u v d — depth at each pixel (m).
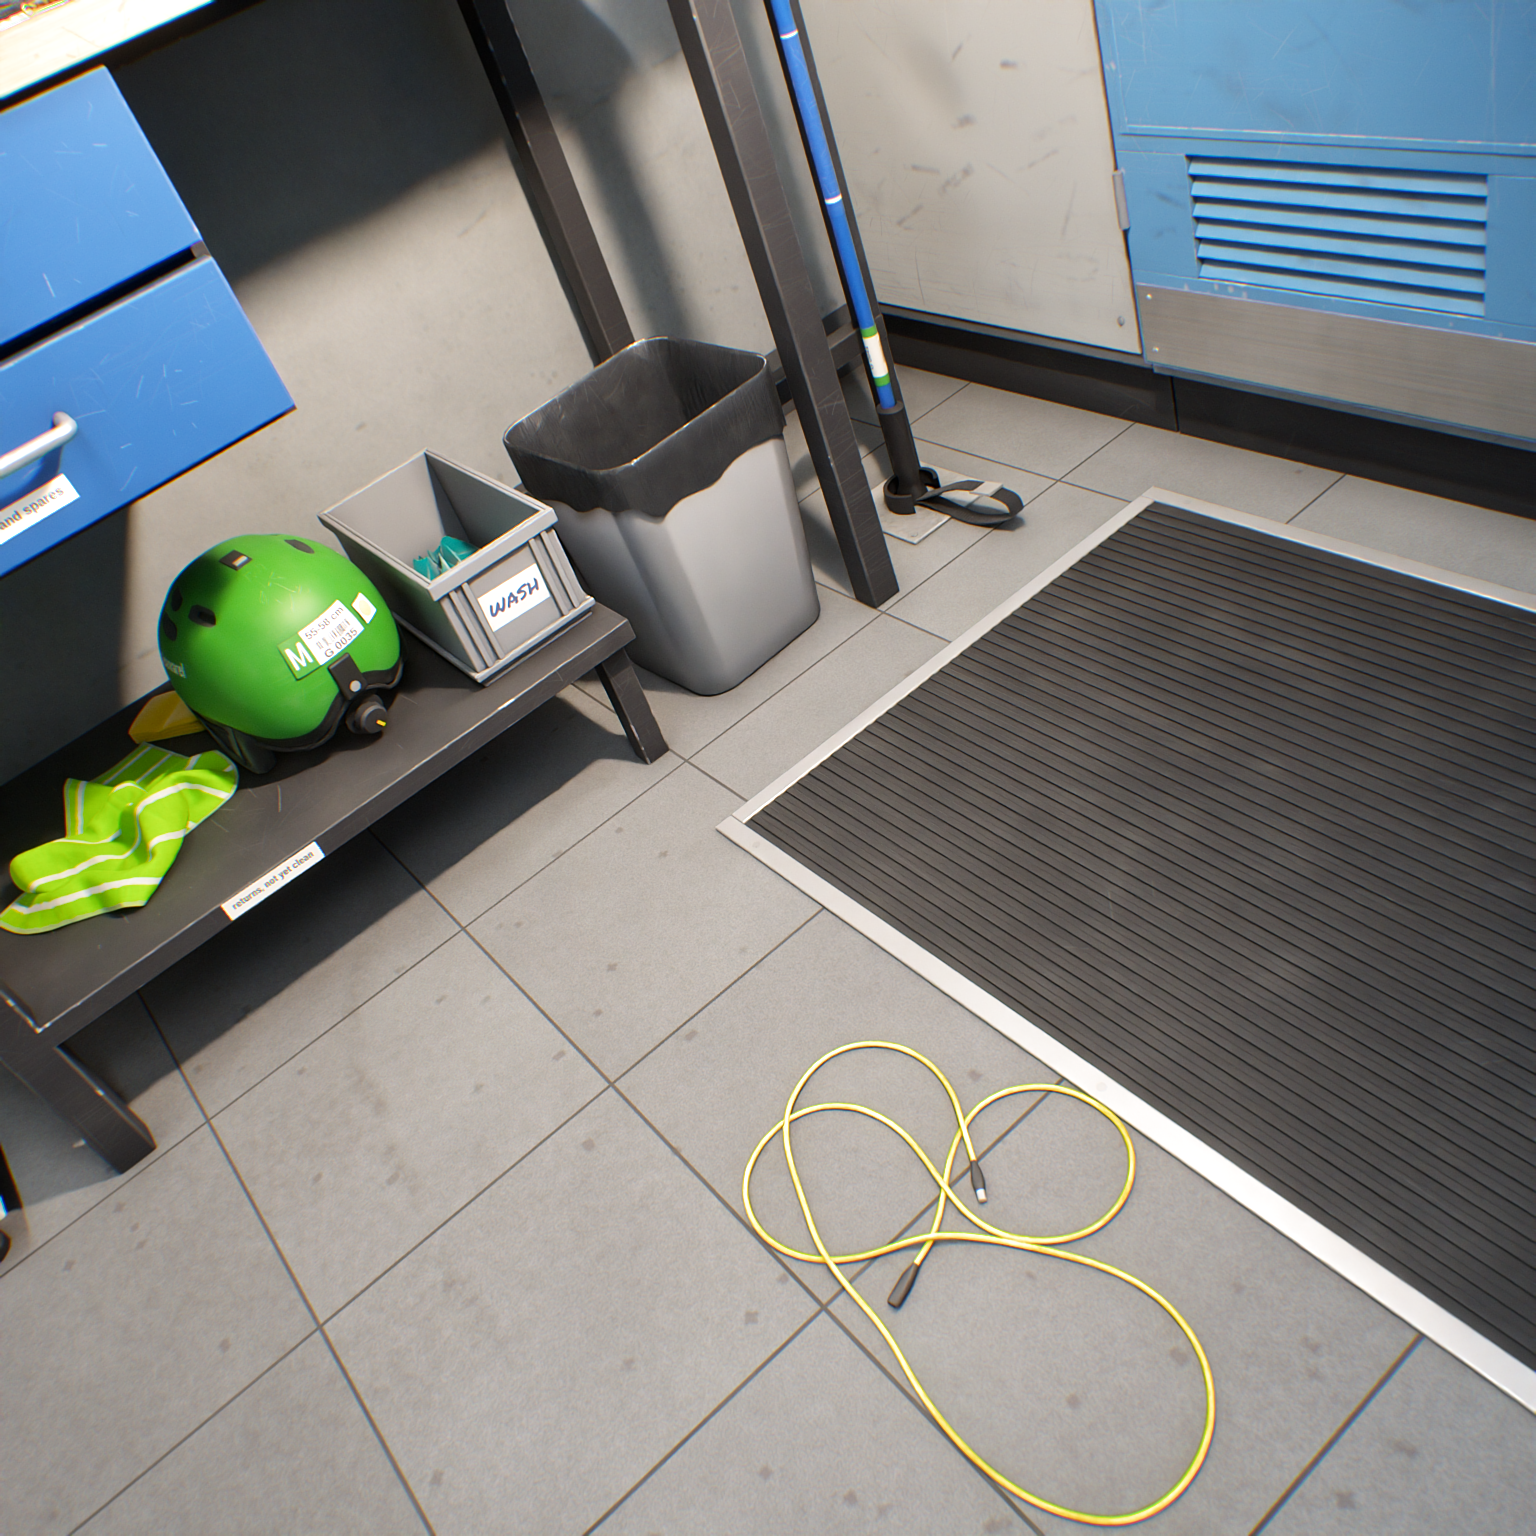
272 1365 1.110
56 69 0.946
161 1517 1.040
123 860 1.372
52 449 1.007
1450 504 1.458
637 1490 0.945
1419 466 1.468
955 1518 0.870
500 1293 1.095
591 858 1.457
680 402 1.649
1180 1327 0.915
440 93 1.622
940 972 1.194
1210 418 1.663
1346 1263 0.909
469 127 1.656
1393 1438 0.829
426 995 1.378
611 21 1.711
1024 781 1.338
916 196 1.793
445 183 1.663
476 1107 1.248
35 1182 1.350
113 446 1.065
